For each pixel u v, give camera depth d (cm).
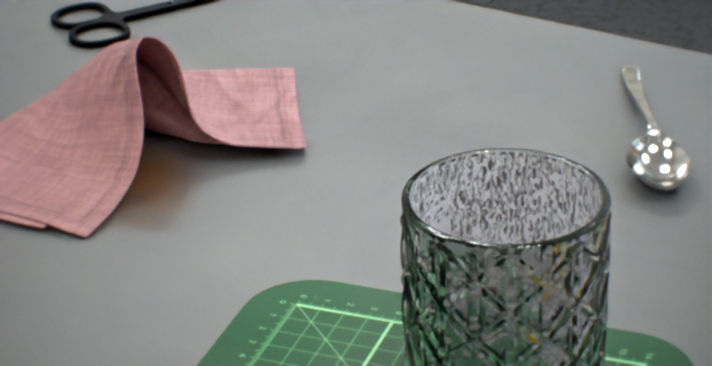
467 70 92.2
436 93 89.9
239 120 86.8
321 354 69.5
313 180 82.3
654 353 68.9
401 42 95.4
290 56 94.3
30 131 85.2
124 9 100.4
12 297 74.1
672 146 82.4
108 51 83.8
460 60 93.3
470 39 95.6
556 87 90.2
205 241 77.8
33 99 90.6
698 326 70.9
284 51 94.8
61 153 83.8
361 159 84.0
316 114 88.2
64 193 80.8
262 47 95.4
